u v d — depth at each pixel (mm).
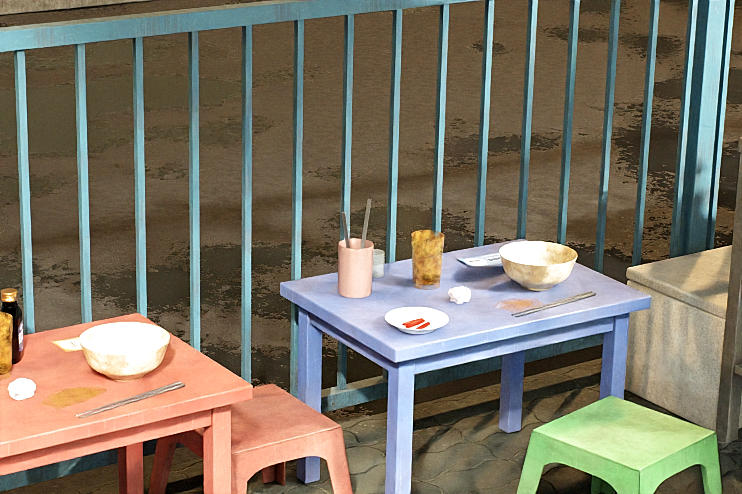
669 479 4193
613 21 4507
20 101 3665
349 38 4073
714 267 4627
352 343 3865
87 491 4064
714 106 4751
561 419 3874
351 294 3930
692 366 4467
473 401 4597
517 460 4272
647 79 4631
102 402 3369
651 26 4588
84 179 3794
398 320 3789
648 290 4557
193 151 3924
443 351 3722
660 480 3703
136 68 3792
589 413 3907
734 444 4386
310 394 4063
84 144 3772
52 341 3644
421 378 4450
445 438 4380
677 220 4821
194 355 3599
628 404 3959
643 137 4677
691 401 4490
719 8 4665
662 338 4540
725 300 4395
